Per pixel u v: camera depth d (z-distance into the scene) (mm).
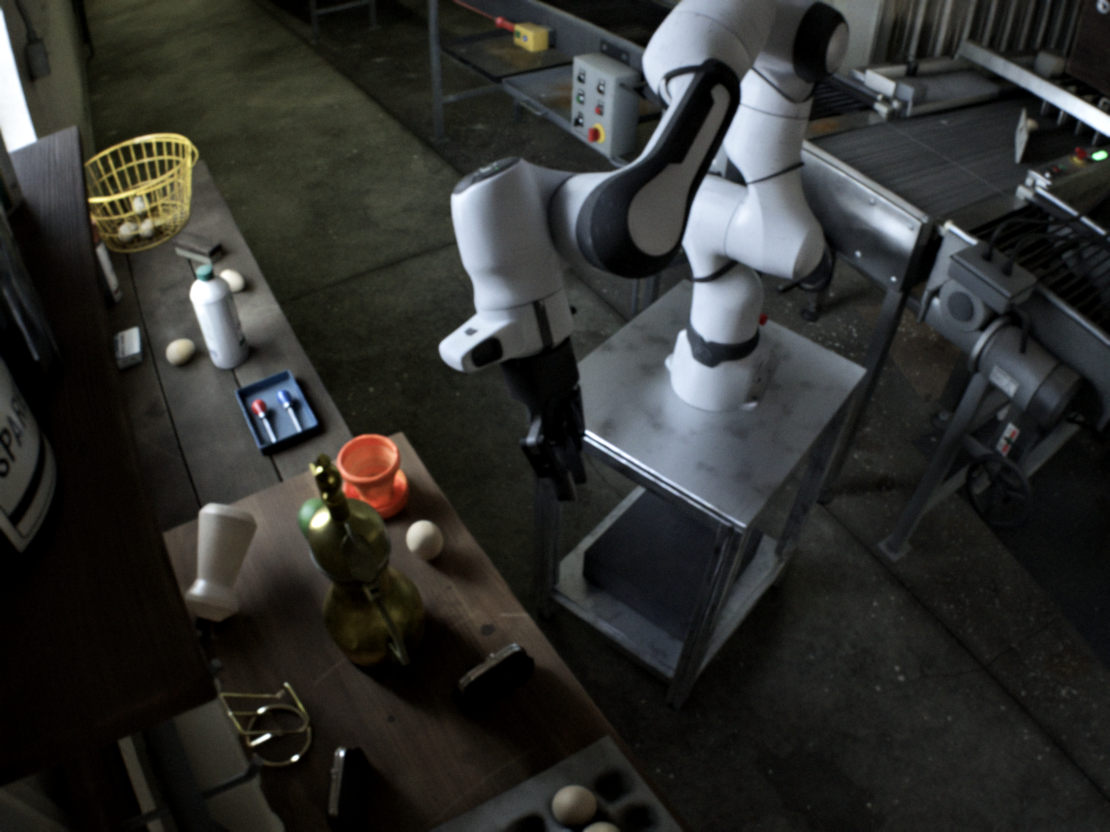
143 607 259
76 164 517
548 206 750
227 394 1253
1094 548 1993
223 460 1150
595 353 1433
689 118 703
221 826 426
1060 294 1541
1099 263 1493
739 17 765
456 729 801
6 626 245
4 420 242
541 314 741
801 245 1063
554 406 802
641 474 1266
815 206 1709
